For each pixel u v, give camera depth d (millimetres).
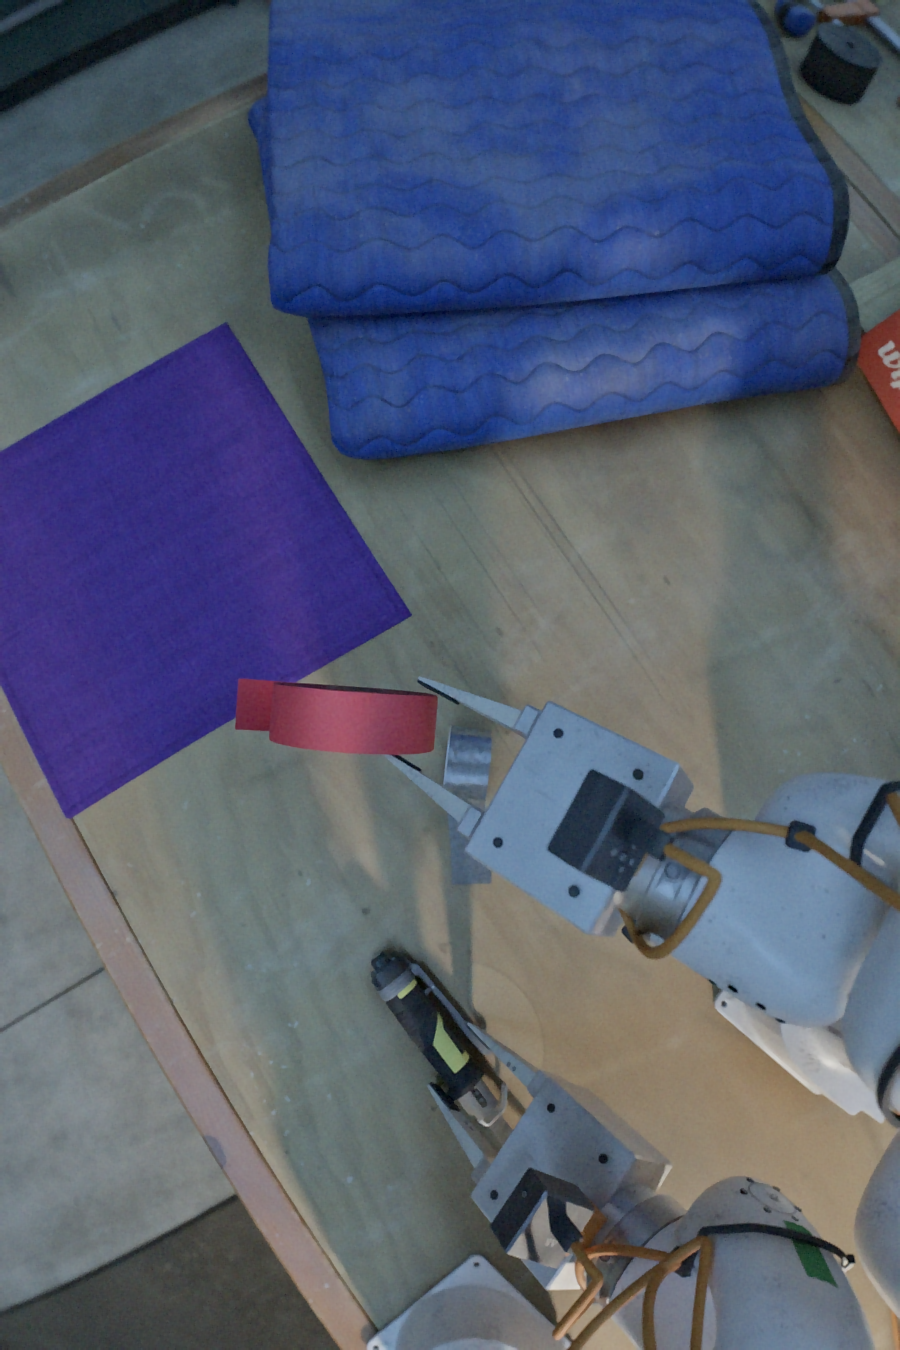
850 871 286
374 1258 555
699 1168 571
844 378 657
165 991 592
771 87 600
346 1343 540
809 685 645
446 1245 558
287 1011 590
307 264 561
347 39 612
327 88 597
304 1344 1337
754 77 601
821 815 326
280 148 585
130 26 1860
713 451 684
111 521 661
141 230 720
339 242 560
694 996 597
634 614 654
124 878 607
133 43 1915
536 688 641
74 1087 1433
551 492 674
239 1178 564
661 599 657
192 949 598
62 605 647
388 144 588
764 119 593
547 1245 371
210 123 747
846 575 664
